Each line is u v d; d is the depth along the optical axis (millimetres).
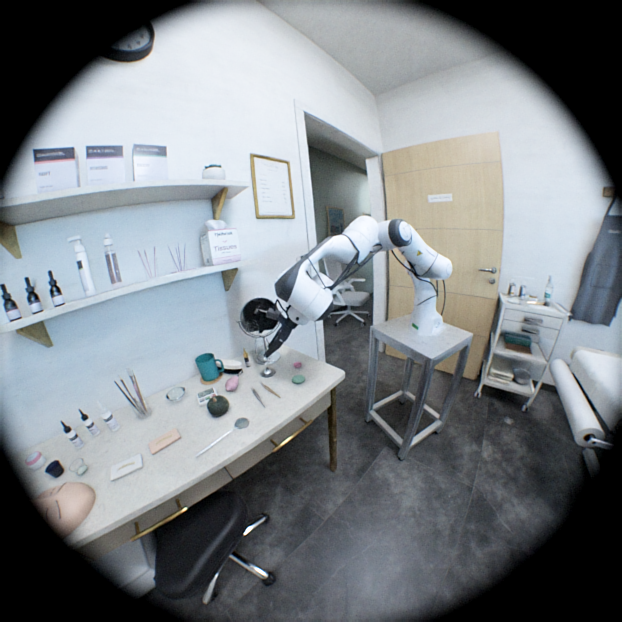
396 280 1815
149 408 569
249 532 612
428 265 757
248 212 829
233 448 443
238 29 466
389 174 1495
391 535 590
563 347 934
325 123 1014
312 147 2537
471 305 1363
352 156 2934
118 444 403
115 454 368
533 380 1154
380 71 1007
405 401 1414
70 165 273
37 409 332
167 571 250
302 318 652
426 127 1209
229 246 661
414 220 1502
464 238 1255
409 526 609
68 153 258
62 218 345
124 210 484
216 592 378
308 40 724
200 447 439
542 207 840
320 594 398
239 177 754
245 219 827
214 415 558
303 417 652
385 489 824
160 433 470
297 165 951
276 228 953
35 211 249
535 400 1031
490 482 666
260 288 958
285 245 1013
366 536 609
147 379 638
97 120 319
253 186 800
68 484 220
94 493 248
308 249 1126
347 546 578
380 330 1008
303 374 746
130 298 562
